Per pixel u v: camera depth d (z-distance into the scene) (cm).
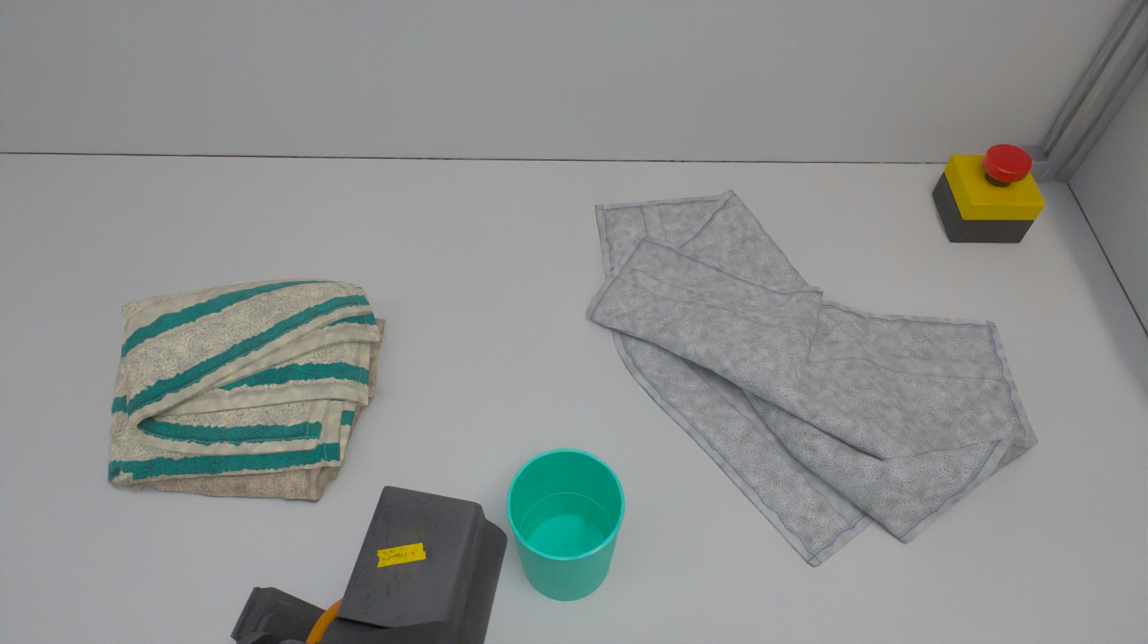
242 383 60.8
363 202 79.9
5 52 74.0
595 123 80.0
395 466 62.5
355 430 64.4
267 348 61.5
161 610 55.9
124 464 58.3
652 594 56.7
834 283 74.1
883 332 70.2
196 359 60.7
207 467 59.0
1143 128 71.7
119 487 61.3
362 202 79.9
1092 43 72.6
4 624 55.3
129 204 79.4
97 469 62.2
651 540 59.1
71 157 83.4
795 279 72.3
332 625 31.1
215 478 60.0
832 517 59.9
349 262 75.1
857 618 55.9
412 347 69.4
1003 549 59.0
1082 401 66.7
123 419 59.7
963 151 82.8
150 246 76.1
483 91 77.0
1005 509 60.9
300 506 60.5
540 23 71.1
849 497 59.6
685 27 71.3
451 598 31.5
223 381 60.3
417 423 64.9
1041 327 71.2
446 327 70.7
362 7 70.0
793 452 61.8
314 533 59.2
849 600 56.6
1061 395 67.0
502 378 67.5
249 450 58.8
